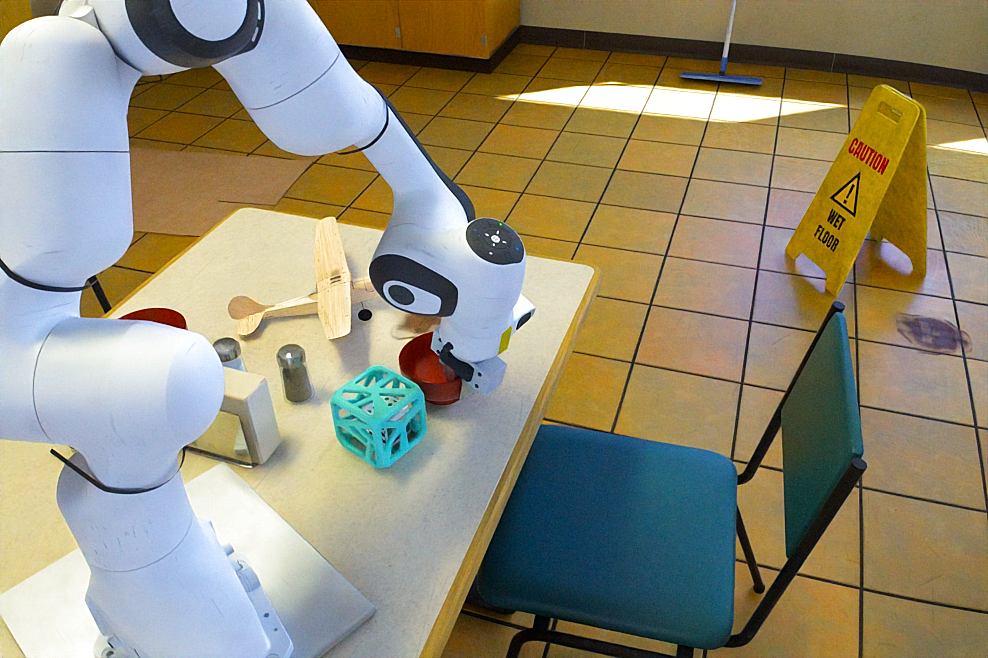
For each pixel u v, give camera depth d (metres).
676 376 2.364
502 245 0.915
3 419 0.662
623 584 1.288
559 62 4.461
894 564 1.836
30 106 0.607
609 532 1.371
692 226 3.045
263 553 0.962
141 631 0.786
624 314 2.610
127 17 0.633
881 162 2.505
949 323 2.547
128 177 0.680
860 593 1.780
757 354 2.440
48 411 0.652
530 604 1.273
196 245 1.544
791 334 2.515
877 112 2.524
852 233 2.605
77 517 0.731
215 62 0.678
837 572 1.824
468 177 3.395
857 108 3.902
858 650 1.669
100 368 0.647
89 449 0.675
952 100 3.996
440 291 0.926
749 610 1.753
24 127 0.609
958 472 2.051
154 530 0.766
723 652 1.675
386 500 1.040
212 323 1.347
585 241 2.973
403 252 0.925
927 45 4.063
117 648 0.827
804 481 1.147
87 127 0.629
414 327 1.329
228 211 3.169
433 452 1.105
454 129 3.781
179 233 3.043
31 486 1.065
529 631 1.271
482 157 3.544
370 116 0.852
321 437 1.132
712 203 3.182
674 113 3.884
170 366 0.653
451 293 0.931
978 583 1.779
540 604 1.270
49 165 0.618
